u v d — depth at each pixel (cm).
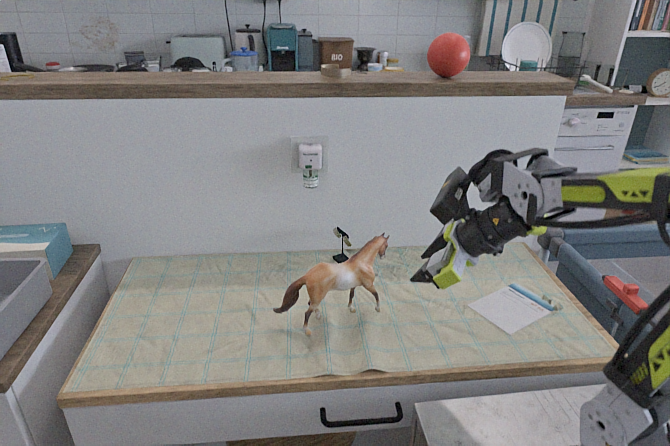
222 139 98.1
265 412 77.8
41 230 96.0
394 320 89.3
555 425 70.0
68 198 100.5
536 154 64.9
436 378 78.0
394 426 82.6
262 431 79.8
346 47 226.6
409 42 245.1
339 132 100.0
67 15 223.5
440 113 100.4
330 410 79.2
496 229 65.1
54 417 84.7
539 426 69.8
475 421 70.4
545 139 105.7
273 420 78.9
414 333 86.1
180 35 225.5
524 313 91.6
